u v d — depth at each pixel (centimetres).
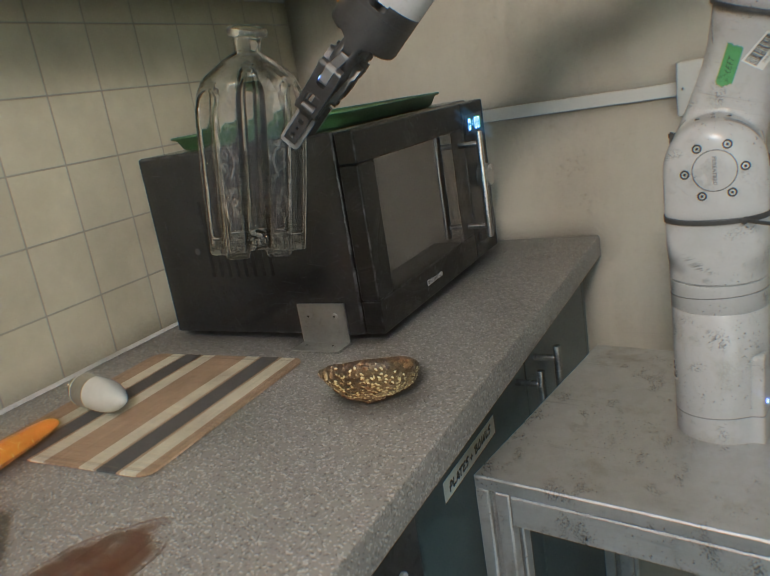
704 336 70.6
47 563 58.2
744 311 68.6
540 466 74.5
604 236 136.0
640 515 64.5
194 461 71.6
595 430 79.9
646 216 131.2
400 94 147.0
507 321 96.5
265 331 105.2
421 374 83.6
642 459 72.7
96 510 65.3
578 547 132.8
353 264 94.2
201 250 106.3
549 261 122.5
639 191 130.5
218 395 87.0
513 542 74.7
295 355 97.3
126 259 113.2
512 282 114.0
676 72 119.1
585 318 140.4
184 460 72.2
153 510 63.6
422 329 99.1
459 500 82.0
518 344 90.0
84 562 57.4
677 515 63.1
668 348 136.8
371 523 56.2
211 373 95.1
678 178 67.2
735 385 70.7
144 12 117.1
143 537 59.5
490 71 136.7
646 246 132.9
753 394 70.8
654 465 71.3
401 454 66.0
